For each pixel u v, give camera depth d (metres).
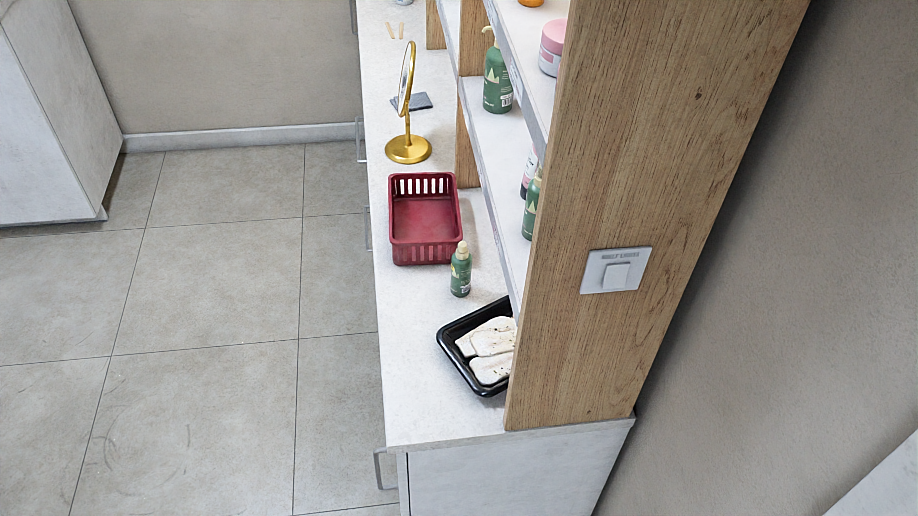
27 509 1.788
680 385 0.993
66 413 1.989
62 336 2.182
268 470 1.887
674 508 1.049
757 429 0.791
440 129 1.704
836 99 0.614
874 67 0.565
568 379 1.023
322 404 2.040
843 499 0.615
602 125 0.669
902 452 0.538
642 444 1.164
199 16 2.475
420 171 1.584
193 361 2.132
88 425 1.965
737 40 0.618
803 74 0.657
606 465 1.278
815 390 0.677
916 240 0.535
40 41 2.136
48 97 2.161
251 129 2.856
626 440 1.243
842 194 0.616
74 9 2.393
